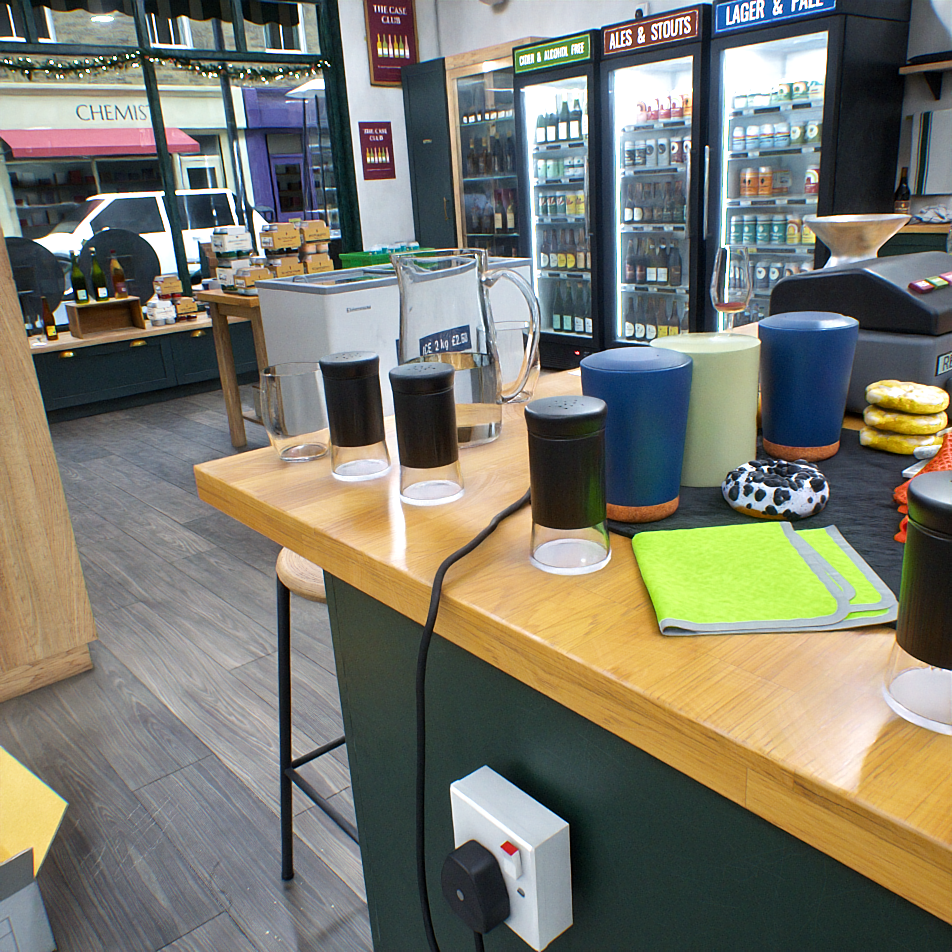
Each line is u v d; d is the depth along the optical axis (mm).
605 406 606
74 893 1631
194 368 5702
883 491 732
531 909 563
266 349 3859
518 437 969
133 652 2498
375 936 914
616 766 529
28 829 1511
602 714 511
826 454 810
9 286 2094
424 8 6678
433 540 702
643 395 650
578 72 4956
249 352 5927
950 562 404
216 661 2419
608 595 591
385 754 779
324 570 779
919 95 4267
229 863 1680
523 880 561
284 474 894
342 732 2064
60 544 2299
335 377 829
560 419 588
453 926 762
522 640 554
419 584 636
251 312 3947
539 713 578
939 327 867
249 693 2252
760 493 678
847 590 561
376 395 848
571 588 605
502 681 602
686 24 4360
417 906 810
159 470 4190
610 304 5218
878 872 389
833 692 467
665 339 794
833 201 4074
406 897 824
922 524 413
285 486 857
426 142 6585
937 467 667
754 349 741
